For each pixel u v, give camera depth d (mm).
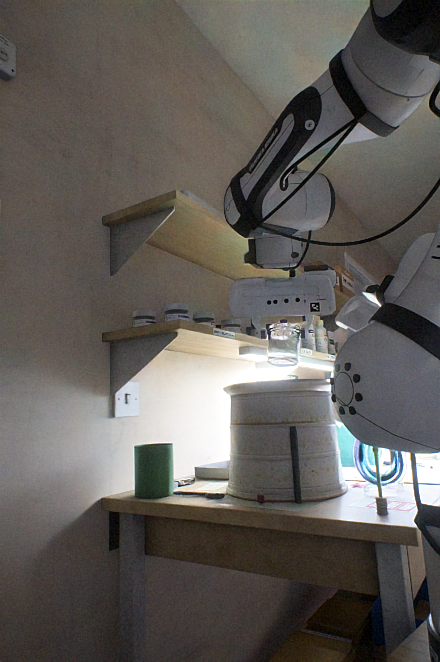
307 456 907
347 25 1726
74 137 1103
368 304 980
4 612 814
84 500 988
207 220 1141
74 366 1011
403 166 2763
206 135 1655
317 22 1706
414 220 3592
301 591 1824
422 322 329
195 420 1369
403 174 2860
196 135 1595
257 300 859
